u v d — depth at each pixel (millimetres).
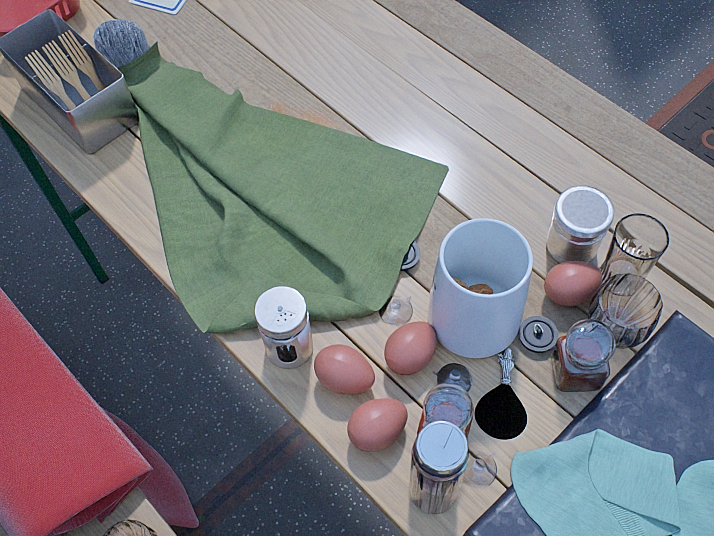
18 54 1273
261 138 1238
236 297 1104
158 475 1632
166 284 1128
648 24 2394
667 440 989
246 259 1131
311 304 1071
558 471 967
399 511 959
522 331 1057
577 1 2451
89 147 1225
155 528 1253
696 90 2259
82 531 1254
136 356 1914
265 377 1049
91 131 1207
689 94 2252
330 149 1227
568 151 1587
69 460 1243
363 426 954
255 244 1146
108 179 1216
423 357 1006
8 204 2145
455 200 1177
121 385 1878
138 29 1271
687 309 1078
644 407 1010
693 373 1030
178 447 1800
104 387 1877
